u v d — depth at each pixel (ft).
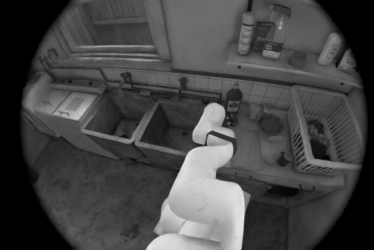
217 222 0.807
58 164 6.325
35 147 6.349
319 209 3.237
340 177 2.644
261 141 3.286
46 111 4.298
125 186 5.669
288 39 2.522
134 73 4.130
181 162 3.706
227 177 3.381
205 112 1.679
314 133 3.078
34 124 5.428
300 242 3.528
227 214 0.783
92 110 4.361
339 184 2.565
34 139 6.267
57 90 4.913
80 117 4.000
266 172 2.875
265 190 3.284
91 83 4.508
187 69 3.642
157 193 5.469
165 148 3.405
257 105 3.971
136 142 3.544
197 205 0.825
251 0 1.990
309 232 3.311
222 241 0.805
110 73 4.349
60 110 4.233
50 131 5.450
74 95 4.603
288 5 2.091
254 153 3.088
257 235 4.457
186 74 3.737
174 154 3.328
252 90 3.629
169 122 4.962
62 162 6.382
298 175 2.780
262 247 4.229
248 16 2.031
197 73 3.621
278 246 4.183
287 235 4.343
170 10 2.636
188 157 1.188
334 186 2.580
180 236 0.874
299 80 3.099
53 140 7.034
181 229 1.242
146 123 3.867
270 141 3.233
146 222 4.892
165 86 4.213
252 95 3.750
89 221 4.904
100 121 4.427
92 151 6.235
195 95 4.090
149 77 4.120
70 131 4.871
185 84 3.948
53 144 7.013
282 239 4.293
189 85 4.002
